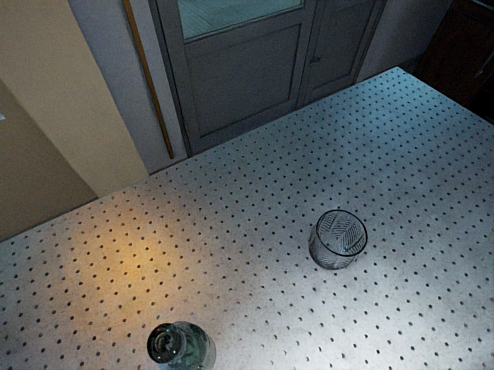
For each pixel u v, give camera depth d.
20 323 0.445
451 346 0.422
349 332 0.435
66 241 0.529
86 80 0.688
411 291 0.470
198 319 0.448
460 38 1.463
